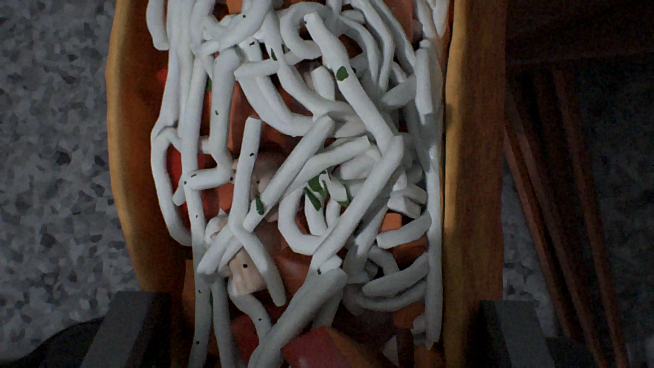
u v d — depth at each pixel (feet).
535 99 1.016
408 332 0.501
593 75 1.036
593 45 0.962
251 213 0.478
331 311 0.480
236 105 0.504
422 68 0.496
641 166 1.026
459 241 0.502
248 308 0.499
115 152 0.544
